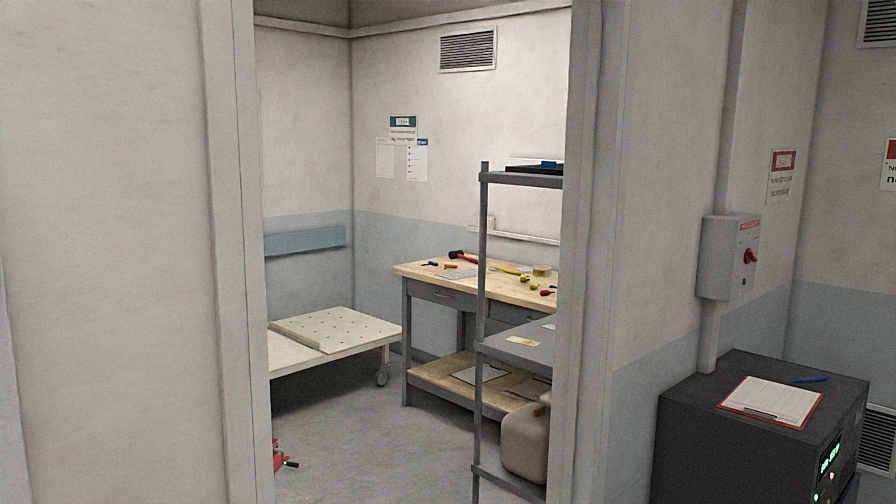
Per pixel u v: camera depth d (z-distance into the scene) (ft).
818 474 5.513
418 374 12.508
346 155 16.024
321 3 14.841
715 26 5.989
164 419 2.661
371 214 15.911
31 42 2.125
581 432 5.507
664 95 5.458
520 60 12.079
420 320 15.135
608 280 5.161
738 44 6.226
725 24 6.147
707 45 5.926
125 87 2.356
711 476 6.061
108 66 2.304
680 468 6.278
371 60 15.124
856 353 8.762
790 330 9.325
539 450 6.275
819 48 8.439
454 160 13.647
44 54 2.157
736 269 6.378
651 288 5.853
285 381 14.082
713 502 6.082
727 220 6.273
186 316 2.662
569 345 5.473
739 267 6.433
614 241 5.141
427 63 13.827
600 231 5.107
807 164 8.854
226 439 2.850
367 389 13.719
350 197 16.317
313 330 13.992
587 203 5.112
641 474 6.337
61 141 2.233
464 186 13.542
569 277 5.379
